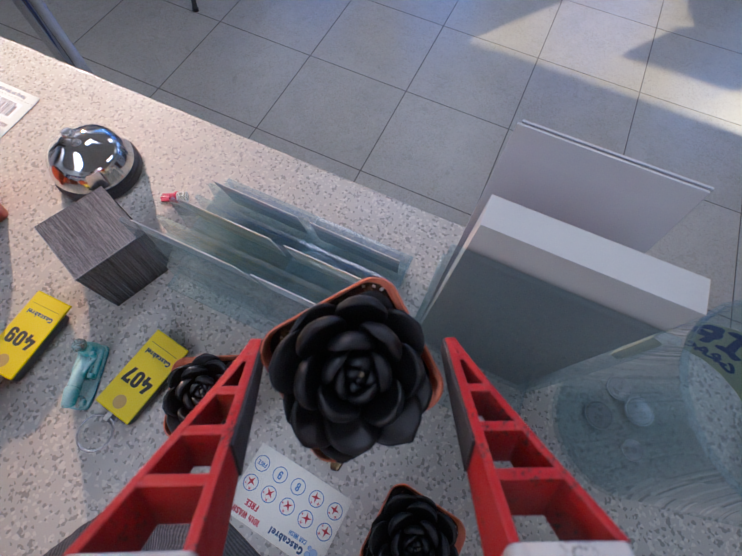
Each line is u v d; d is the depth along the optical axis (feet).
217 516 0.352
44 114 1.541
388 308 0.527
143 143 1.509
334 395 0.475
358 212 1.430
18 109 1.539
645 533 1.078
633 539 1.071
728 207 5.188
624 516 1.091
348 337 0.453
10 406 1.134
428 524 0.856
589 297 0.658
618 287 0.604
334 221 1.412
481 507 0.376
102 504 1.051
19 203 1.387
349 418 0.457
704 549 1.070
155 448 1.107
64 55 3.929
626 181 0.723
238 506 1.058
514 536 0.316
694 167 5.423
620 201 0.752
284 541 1.034
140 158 1.448
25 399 1.143
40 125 1.520
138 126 1.539
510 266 0.680
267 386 1.183
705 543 1.075
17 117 1.526
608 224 0.794
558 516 0.376
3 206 1.380
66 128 1.269
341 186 1.471
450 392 0.481
